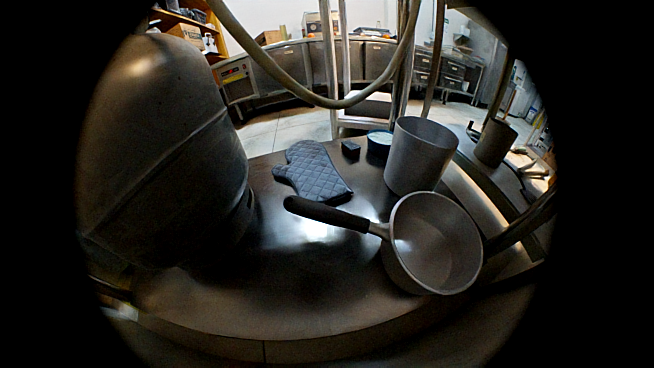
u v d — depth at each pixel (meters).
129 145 0.068
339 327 0.159
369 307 0.173
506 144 0.152
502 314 0.076
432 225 0.237
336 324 0.163
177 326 0.243
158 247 0.120
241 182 0.242
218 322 0.166
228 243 0.254
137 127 0.070
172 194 0.122
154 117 0.083
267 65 0.114
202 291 0.204
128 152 0.069
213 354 0.207
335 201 0.321
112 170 0.058
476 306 0.162
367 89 0.188
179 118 0.110
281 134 1.018
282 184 0.382
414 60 0.939
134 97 0.057
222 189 0.193
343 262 0.229
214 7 0.053
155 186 0.102
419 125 0.278
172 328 0.234
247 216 0.304
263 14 1.004
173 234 0.132
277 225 0.297
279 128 1.114
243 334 0.156
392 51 0.895
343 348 0.228
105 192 0.055
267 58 0.110
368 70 1.042
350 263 0.226
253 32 1.159
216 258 0.240
